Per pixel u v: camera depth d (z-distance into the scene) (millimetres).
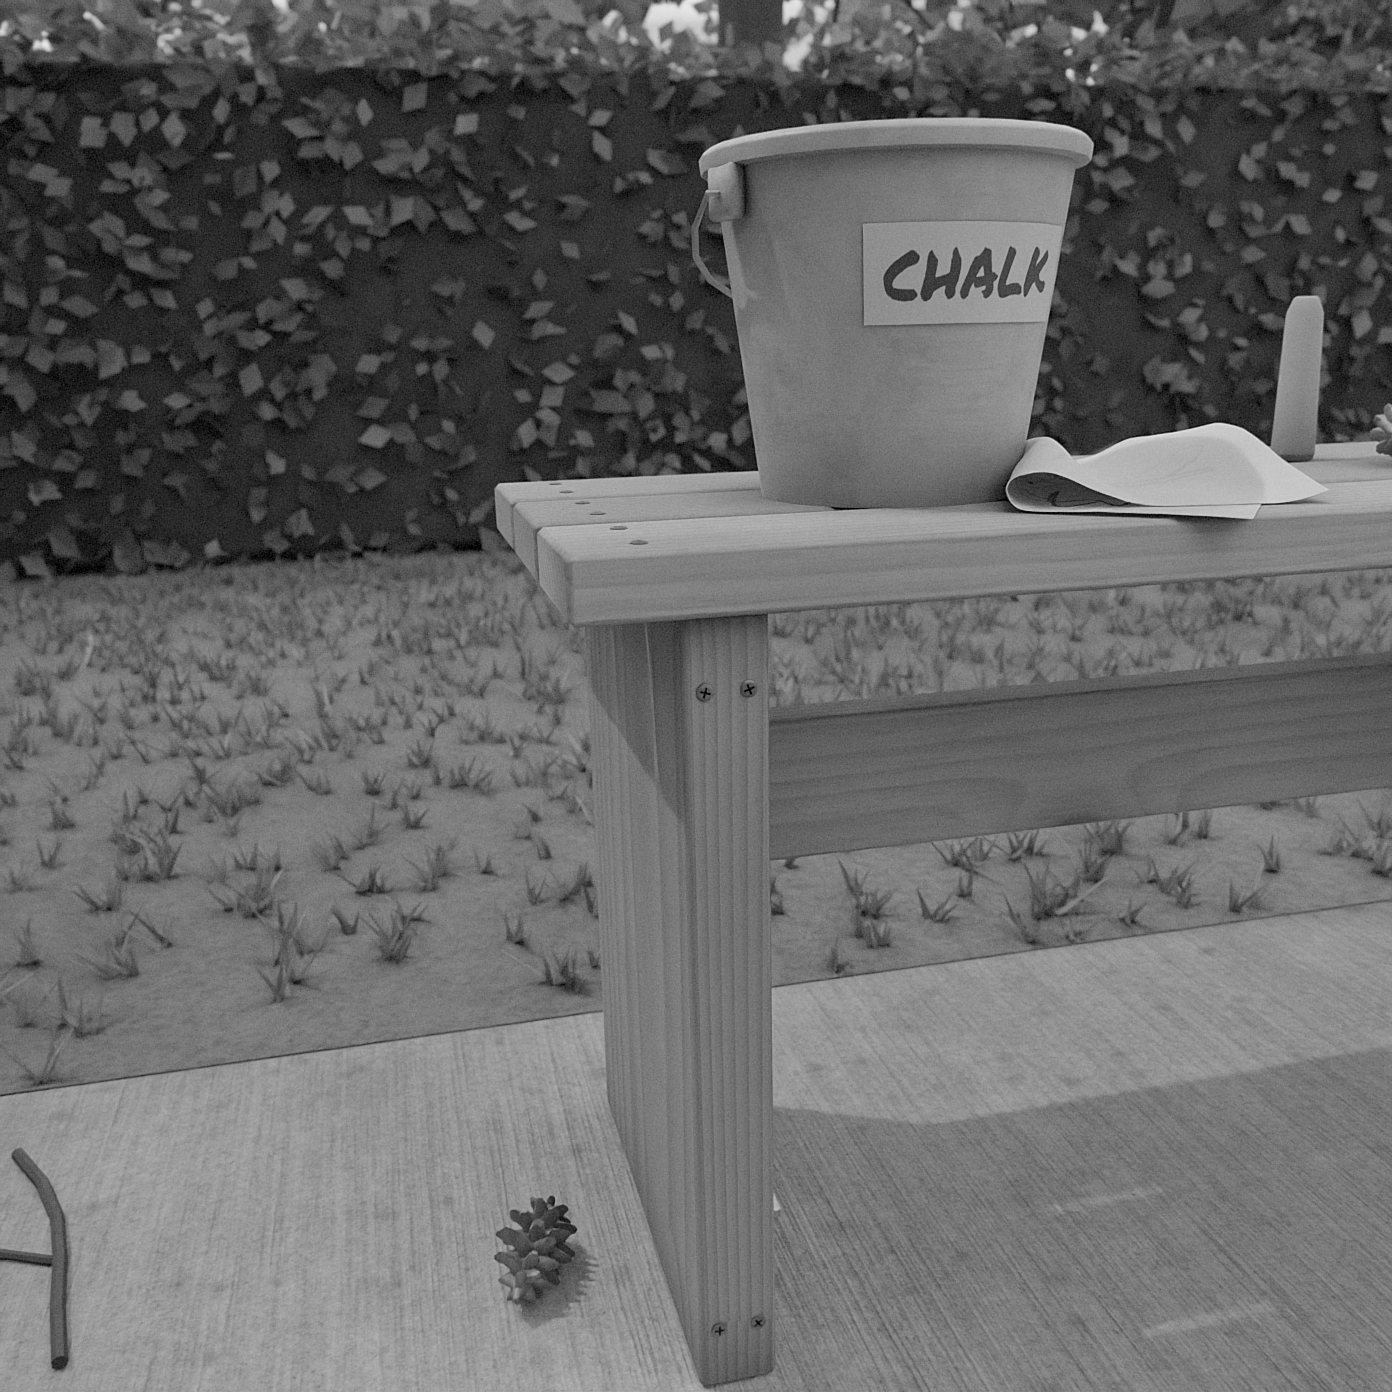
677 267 3335
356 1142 882
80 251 3015
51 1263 767
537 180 3215
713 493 736
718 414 3464
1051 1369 675
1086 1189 816
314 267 3142
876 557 563
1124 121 3514
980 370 637
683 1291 692
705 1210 640
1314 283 3790
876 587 566
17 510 3105
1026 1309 717
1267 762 887
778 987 1079
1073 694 840
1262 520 604
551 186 3226
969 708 822
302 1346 703
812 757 805
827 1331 704
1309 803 1440
